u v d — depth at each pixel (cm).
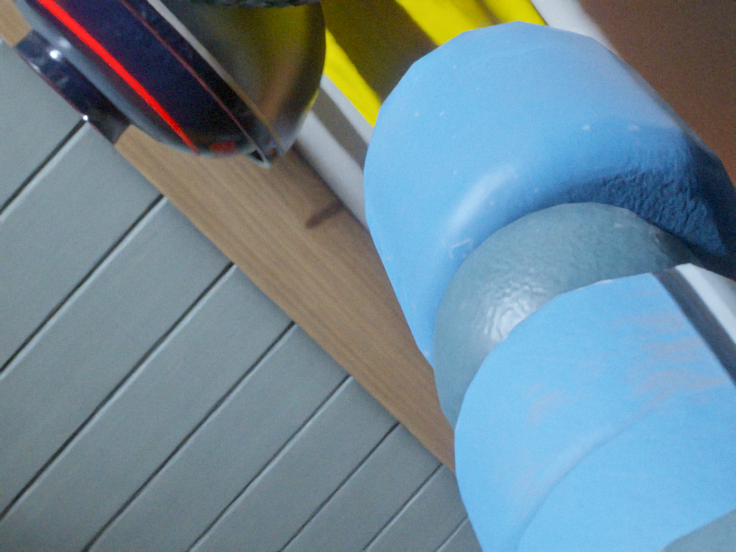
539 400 7.1
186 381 104.4
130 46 38.3
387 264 9.9
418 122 9.6
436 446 122.2
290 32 39.9
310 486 117.9
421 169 9.3
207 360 104.6
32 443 98.5
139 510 107.6
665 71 30.6
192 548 113.3
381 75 54.2
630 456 6.4
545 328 7.4
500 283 8.1
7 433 96.8
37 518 102.0
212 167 94.4
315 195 100.9
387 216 9.7
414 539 129.8
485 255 8.4
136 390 102.0
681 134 8.8
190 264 99.5
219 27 38.0
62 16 38.8
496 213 8.6
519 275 8.1
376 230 10.2
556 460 6.8
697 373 6.8
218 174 95.0
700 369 6.8
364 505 123.2
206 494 111.1
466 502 7.7
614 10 29.9
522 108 8.9
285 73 40.2
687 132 9.1
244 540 116.2
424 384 117.5
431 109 9.6
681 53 29.0
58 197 90.5
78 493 103.2
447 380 8.4
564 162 8.5
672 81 30.7
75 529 104.6
